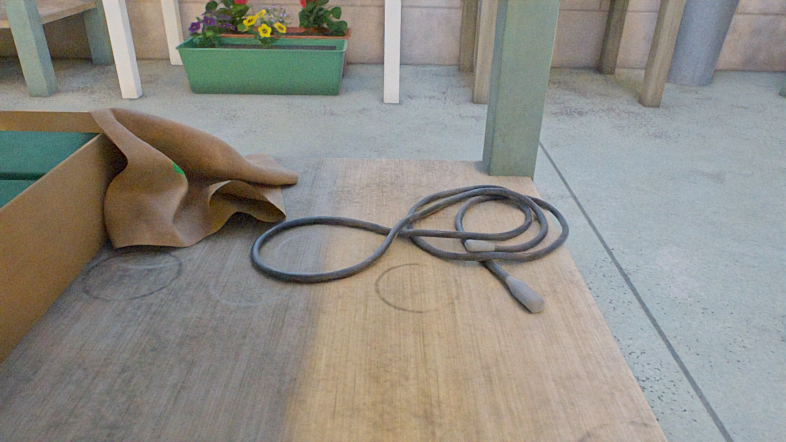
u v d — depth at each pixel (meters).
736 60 2.206
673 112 1.734
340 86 1.891
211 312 0.479
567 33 2.156
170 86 1.875
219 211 0.610
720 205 1.178
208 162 0.639
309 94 1.812
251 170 0.662
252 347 0.442
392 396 0.400
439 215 0.640
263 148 1.406
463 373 0.421
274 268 0.539
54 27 2.138
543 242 0.592
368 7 2.109
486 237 0.579
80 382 0.406
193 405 0.389
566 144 1.473
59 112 0.621
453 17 2.127
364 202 0.665
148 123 0.598
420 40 2.166
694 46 1.944
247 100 1.755
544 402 0.398
